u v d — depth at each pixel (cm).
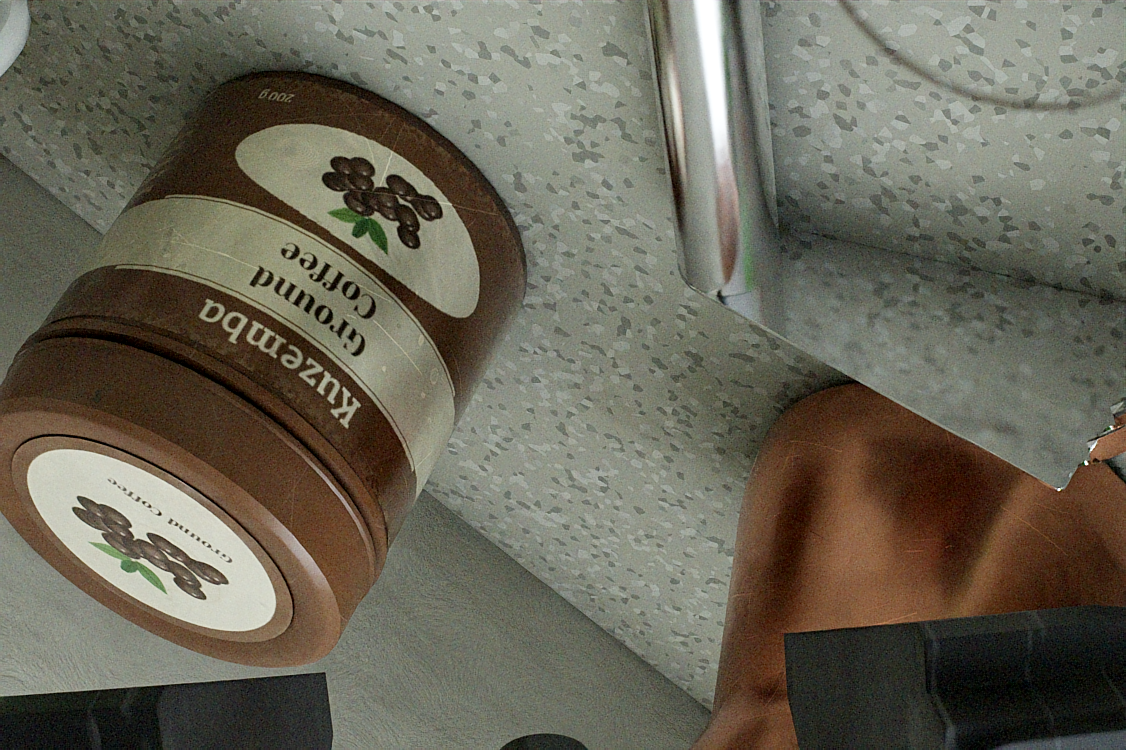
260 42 39.7
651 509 46.9
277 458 35.4
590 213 39.6
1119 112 32.2
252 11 39.1
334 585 36.5
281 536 35.3
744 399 42.2
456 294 39.1
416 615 49.6
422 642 49.5
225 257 36.8
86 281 37.7
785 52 34.3
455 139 39.6
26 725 22.3
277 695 27.1
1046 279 35.9
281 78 39.8
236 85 40.3
